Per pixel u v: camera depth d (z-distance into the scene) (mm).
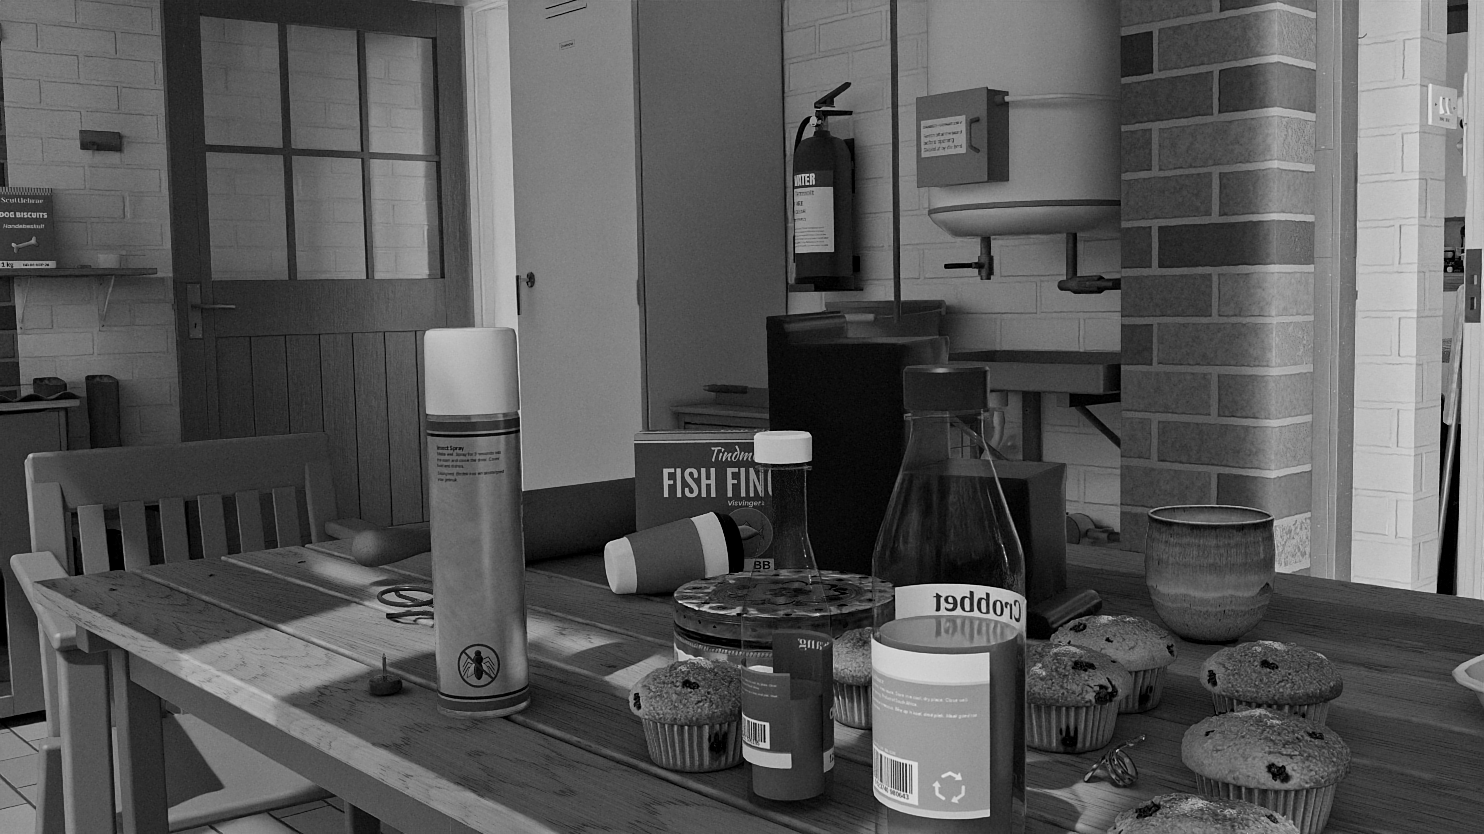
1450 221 6635
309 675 939
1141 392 2500
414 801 851
